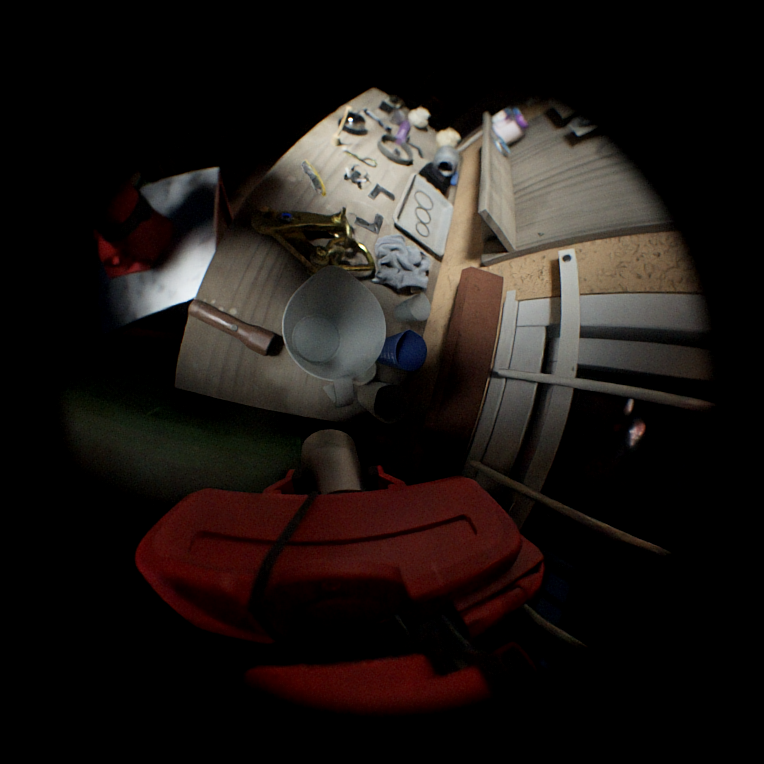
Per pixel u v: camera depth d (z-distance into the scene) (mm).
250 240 223
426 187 353
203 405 285
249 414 351
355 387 376
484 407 272
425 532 73
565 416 152
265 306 265
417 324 429
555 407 164
